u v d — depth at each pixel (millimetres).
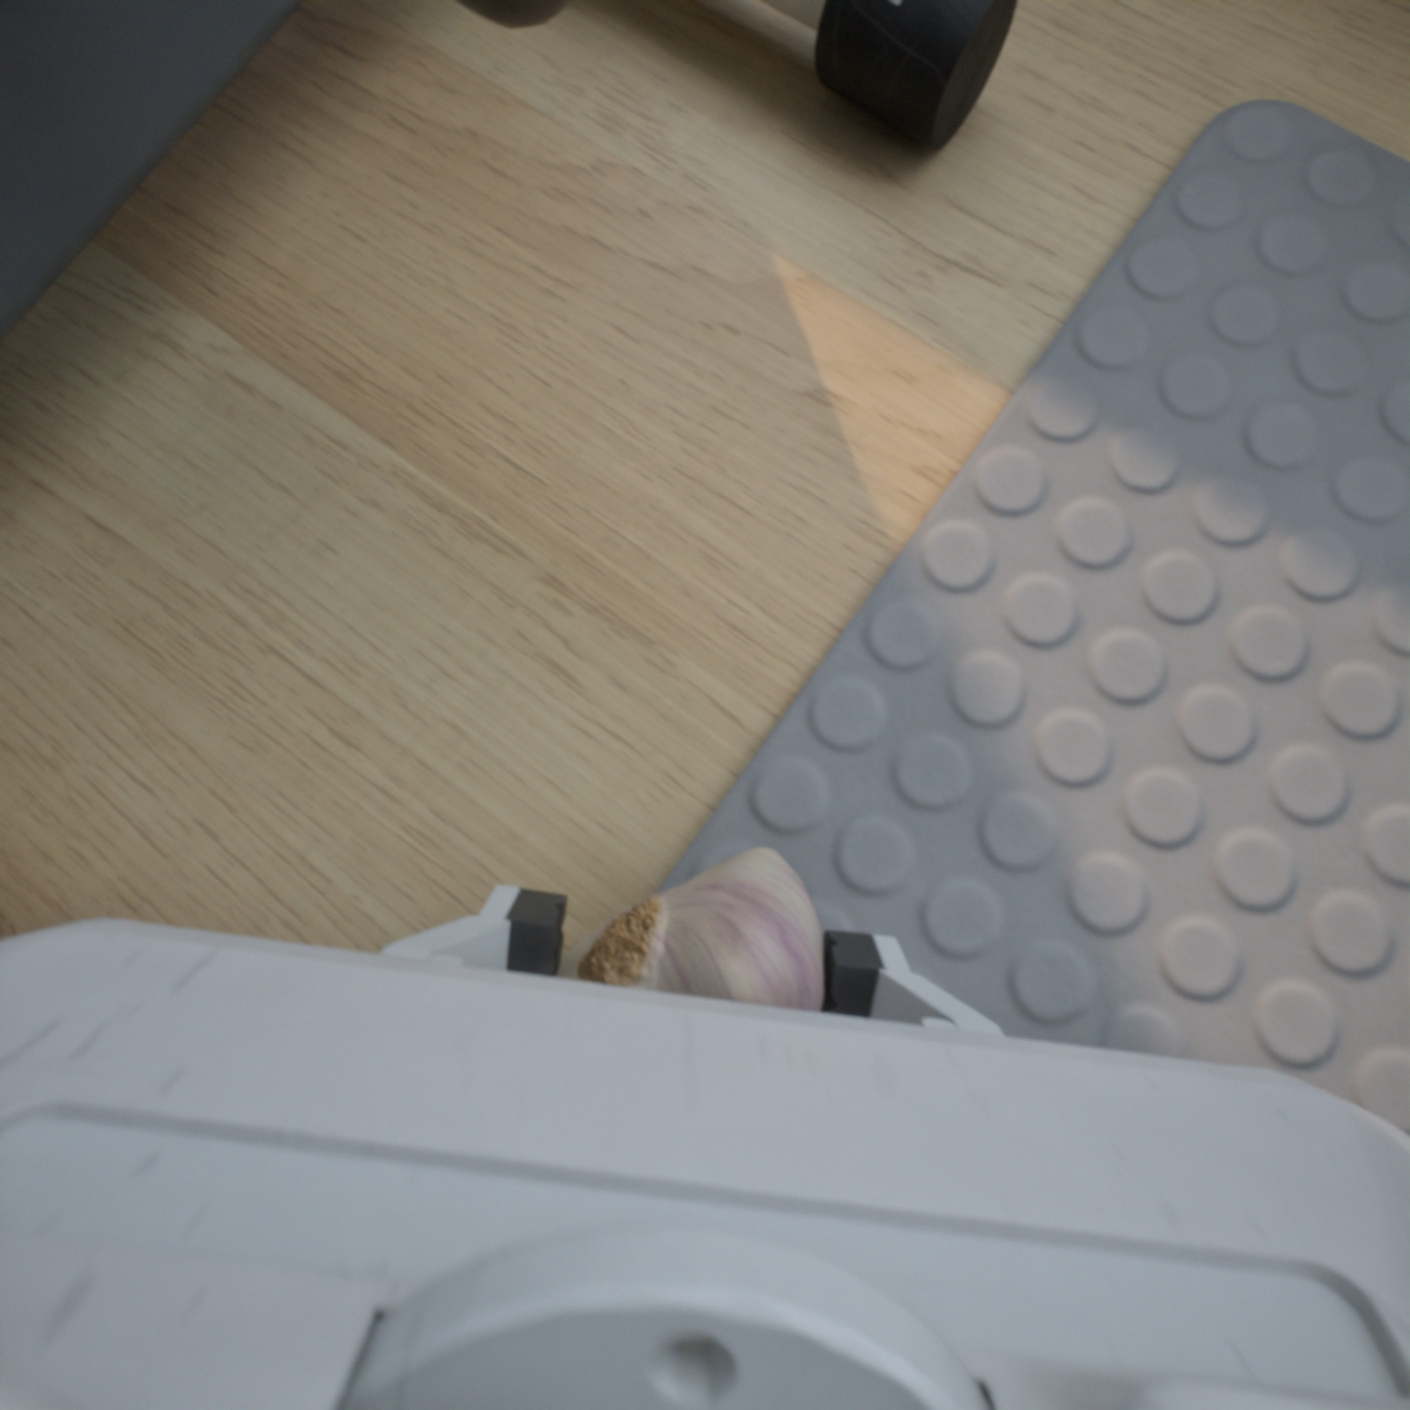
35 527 234
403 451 232
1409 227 223
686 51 249
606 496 226
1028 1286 86
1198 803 201
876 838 204
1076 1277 88
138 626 228
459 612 223
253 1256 77
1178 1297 87
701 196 240
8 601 231
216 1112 90
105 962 112
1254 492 213
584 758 215
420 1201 86
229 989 111
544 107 248
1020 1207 93
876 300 232
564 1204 88
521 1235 83
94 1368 63
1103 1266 90
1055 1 245
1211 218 226
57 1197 80
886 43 211
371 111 252
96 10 177
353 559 227
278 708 221
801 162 240
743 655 217
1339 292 221
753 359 231
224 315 243
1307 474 213
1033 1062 120
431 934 147
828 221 237
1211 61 239
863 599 218
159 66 194
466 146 248
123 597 229
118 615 228
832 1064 113
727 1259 65
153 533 232
